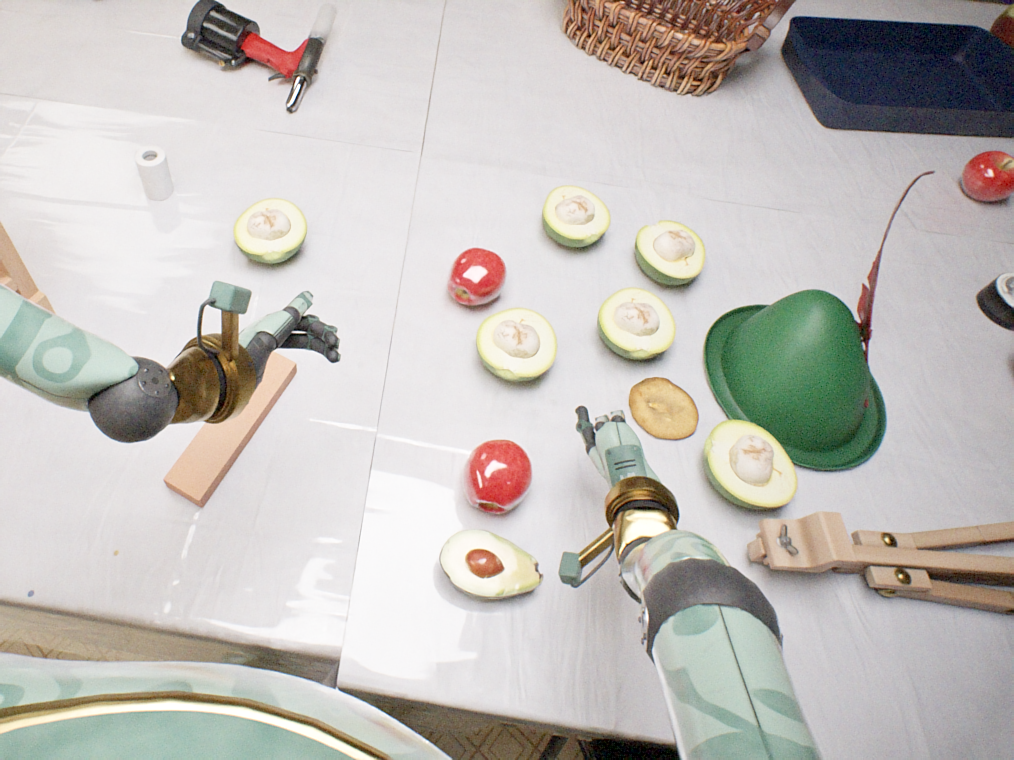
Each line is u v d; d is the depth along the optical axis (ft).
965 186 3.893
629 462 2.240
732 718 1.000
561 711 2.318
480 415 2.952
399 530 2.645
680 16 4.704
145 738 0.620
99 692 0.689
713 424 2.990
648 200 3.771
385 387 3.001
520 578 2.446
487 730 4.321
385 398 2.970
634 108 4.236
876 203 3.867
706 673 1.087
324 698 0.744
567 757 4.262
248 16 4.569
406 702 2.385
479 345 2.964
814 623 2.530
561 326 3.248
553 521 2.699
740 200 3.810
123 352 1.471
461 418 2.939
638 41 4.211
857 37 4.633
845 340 2.813
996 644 2.526
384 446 2.838
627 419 2.981
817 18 4.542
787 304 2.947
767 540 2.498
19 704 0.677
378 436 2.860
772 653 1.129
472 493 2.569
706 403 3.049
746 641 1.130
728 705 1.021
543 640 2.444
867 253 3.638
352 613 2.456
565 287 3.386
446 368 3.079
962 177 3.906
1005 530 2.692
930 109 4.045
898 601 2.595
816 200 3.853
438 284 3.352
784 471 2.700
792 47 4.490
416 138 3.953
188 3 4.620
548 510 2.724
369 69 4.308
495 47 4.523
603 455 2.311
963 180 3.896
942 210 3.865
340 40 4.469
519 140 3.999
